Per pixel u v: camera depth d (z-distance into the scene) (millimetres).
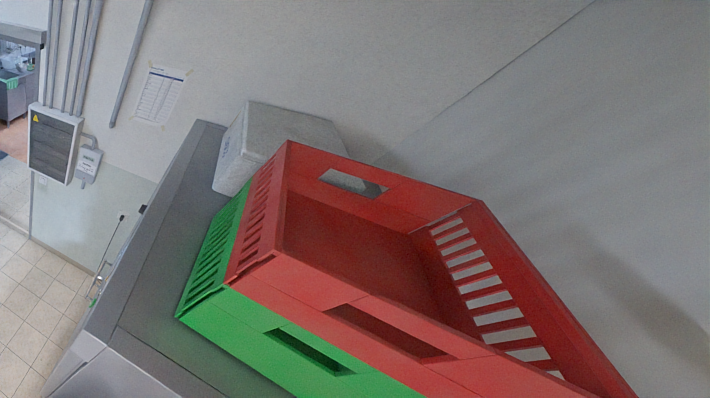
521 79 673
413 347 334
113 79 1374
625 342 369
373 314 280
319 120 889
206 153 987
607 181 458
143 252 625
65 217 2407
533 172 556
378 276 412
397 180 453
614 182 451
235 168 742
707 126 397
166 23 1102
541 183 535
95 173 1785
